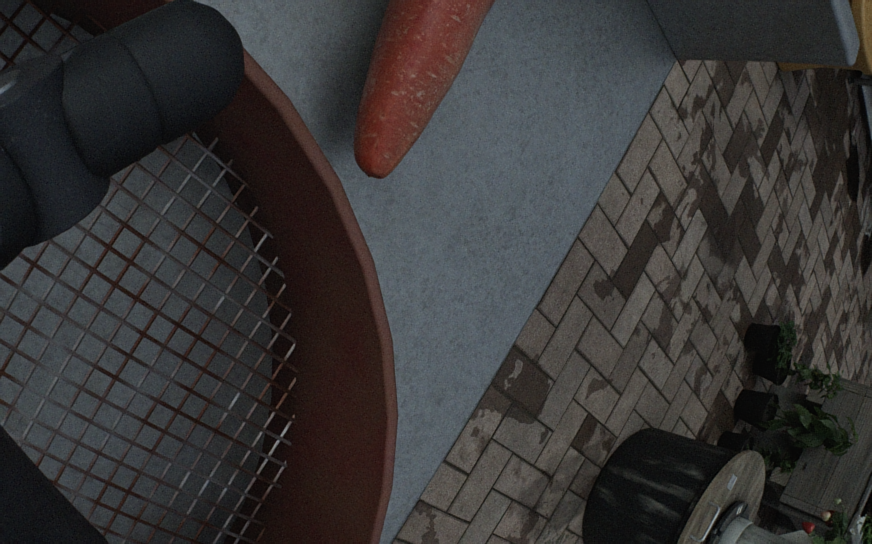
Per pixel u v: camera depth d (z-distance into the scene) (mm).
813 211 2737
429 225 243
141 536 194
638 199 1781
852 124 2951
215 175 187
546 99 267
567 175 286
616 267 1785
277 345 209
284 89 194
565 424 1794
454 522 1591
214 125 161
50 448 170
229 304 199
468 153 247
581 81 279
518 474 1709
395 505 264
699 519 1678
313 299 176
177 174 179
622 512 1849
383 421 161
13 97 52
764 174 2304
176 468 198
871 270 3732
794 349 2938
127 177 170
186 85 67
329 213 142
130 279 177
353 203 220
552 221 286
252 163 160
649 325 1963
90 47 61
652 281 1922
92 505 181
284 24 189
